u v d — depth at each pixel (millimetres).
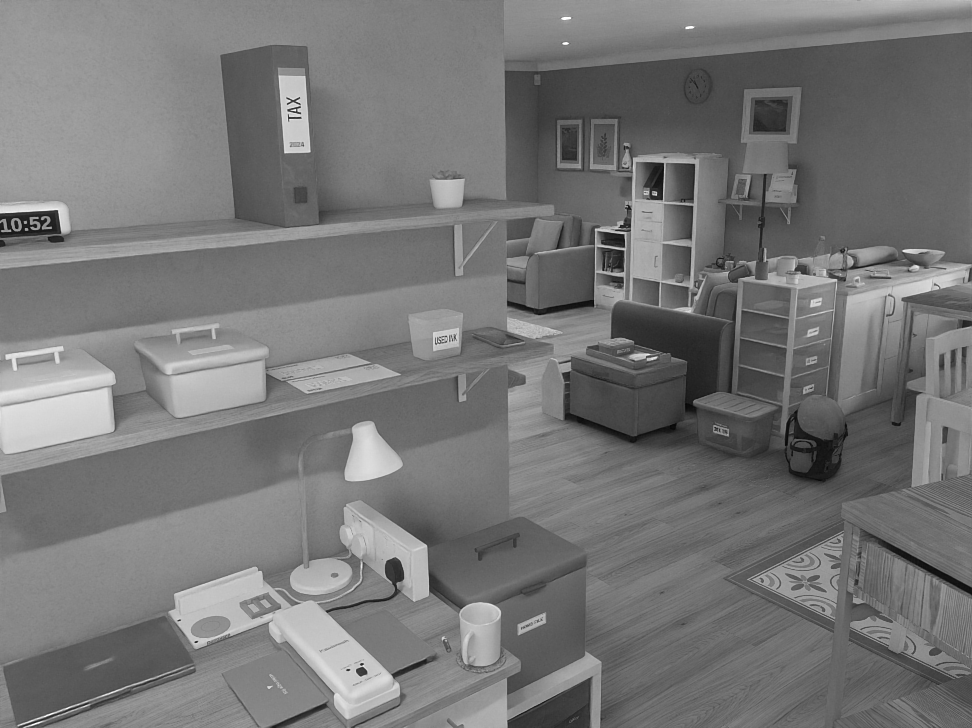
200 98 1747
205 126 1764
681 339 5303
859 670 2847
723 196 7456
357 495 2169
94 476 1772
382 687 1534
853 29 6262
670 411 4997
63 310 1673
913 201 6204
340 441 2107
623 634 3069
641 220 7820
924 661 2886
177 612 1860
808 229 6919
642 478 4412
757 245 7334
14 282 1613
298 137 1619
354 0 1902
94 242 1472
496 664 1679
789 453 4711
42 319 1654
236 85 1705
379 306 2097
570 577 2143
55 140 1606
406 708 1565
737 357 5091
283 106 1589
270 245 1899
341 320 2042
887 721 1902
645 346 5561
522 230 9494
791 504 4085
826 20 5724
